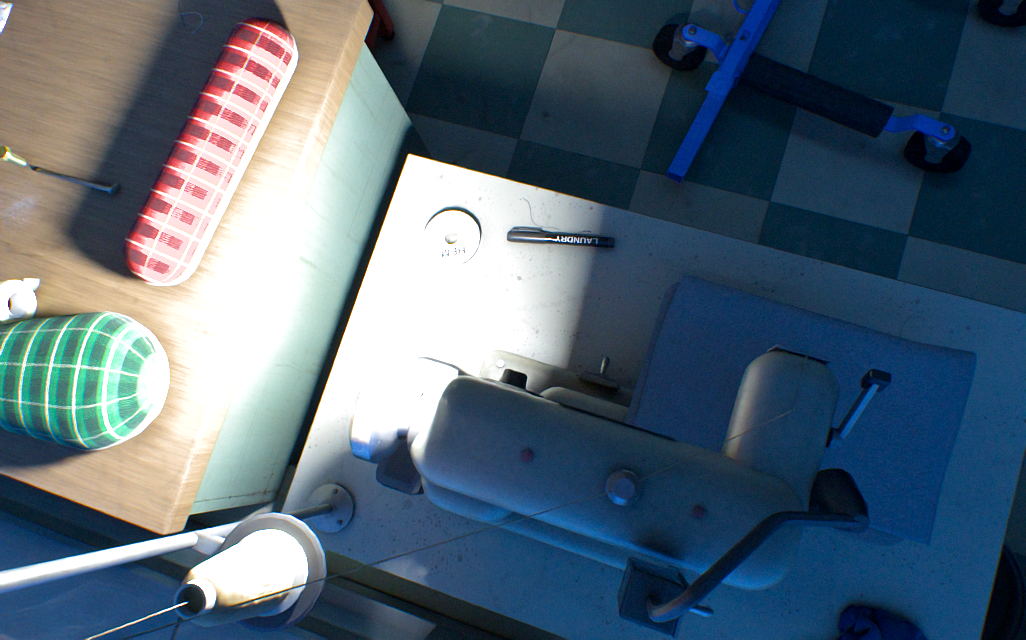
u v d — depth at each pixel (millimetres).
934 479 689
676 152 1681
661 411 732
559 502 566
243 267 797
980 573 777
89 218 832
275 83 788
